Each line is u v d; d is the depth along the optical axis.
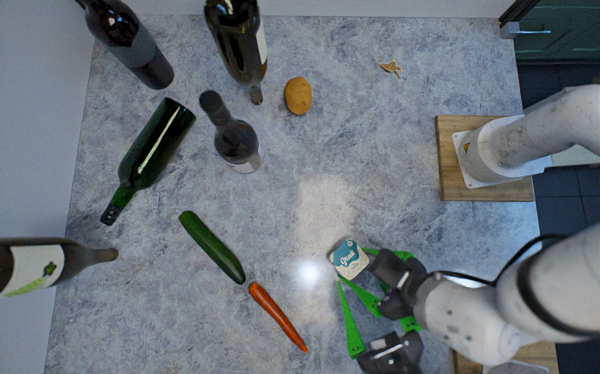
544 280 0.272
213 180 0.673
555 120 0.439
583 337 0.260
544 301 0.270
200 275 0.635
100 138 0.691
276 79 0.719
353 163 0.681
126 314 0.620
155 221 0.656
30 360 0.569
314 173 0.677
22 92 0.546
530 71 1.665
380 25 0.747
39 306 0.587
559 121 0.434
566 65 1.672
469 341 0.338
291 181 0.673
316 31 0.744
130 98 0.710
